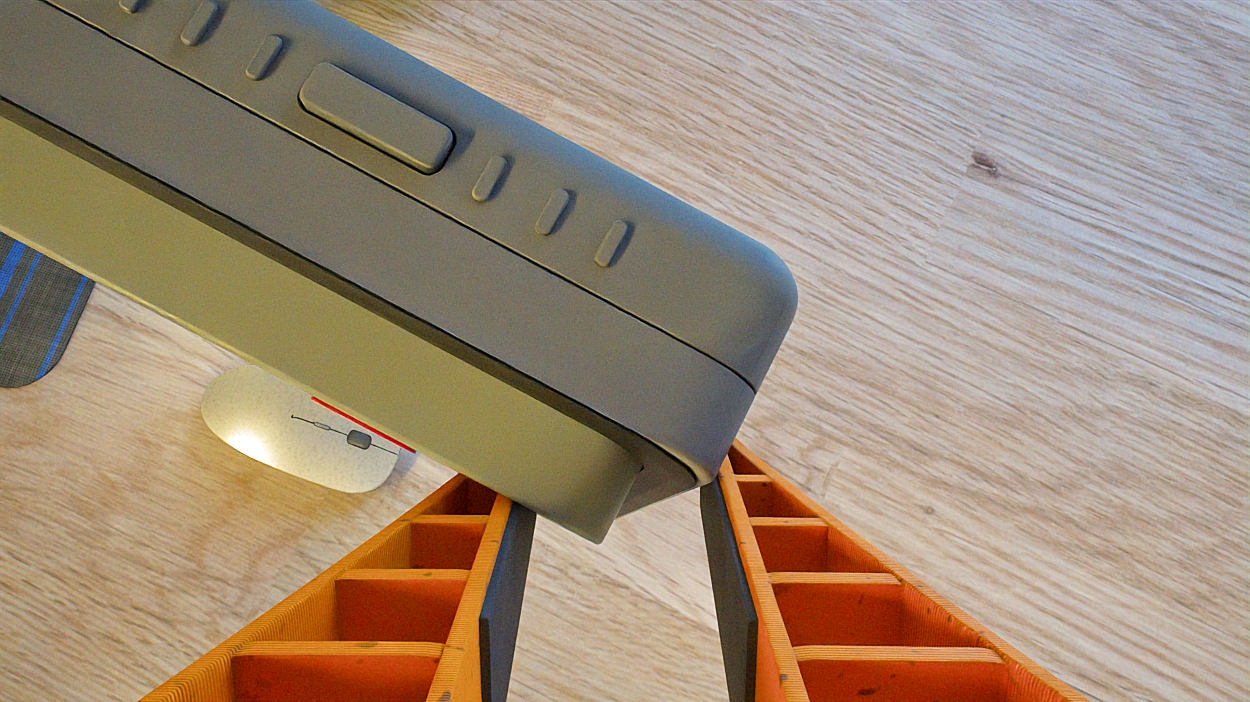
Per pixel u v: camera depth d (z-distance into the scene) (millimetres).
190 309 130
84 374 566
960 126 632
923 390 582
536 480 131
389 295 126
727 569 120
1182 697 539
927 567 553
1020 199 619
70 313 575
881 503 562
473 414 132
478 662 101
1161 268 610
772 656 93
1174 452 577
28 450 553
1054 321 597
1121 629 548
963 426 577
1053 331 595
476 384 132
